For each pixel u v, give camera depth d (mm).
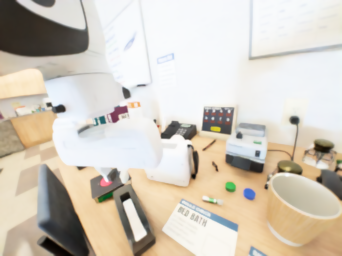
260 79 505
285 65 436
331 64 353
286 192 237
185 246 221
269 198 217
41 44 71
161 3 670
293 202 231
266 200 287
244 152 383
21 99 2979
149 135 156
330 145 324
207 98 694
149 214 296
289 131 494
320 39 349
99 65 140
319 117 416
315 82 395
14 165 2052
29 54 69
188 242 227
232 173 396
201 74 669
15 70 77
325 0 312
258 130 418
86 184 424
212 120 650
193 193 342
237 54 529
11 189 1414
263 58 474
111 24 1002
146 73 925
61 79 119
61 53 90
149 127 167
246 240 216
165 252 216
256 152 353
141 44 860
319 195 190
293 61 417
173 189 365
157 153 169
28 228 917
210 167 441
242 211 272
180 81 772
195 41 628
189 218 273
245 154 384
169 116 937
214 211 283
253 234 223
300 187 219
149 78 915
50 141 3207
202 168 441
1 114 2456
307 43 374
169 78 815
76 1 89
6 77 2527
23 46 63
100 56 144
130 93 234
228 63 565
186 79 740
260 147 349
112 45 1090
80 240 319
